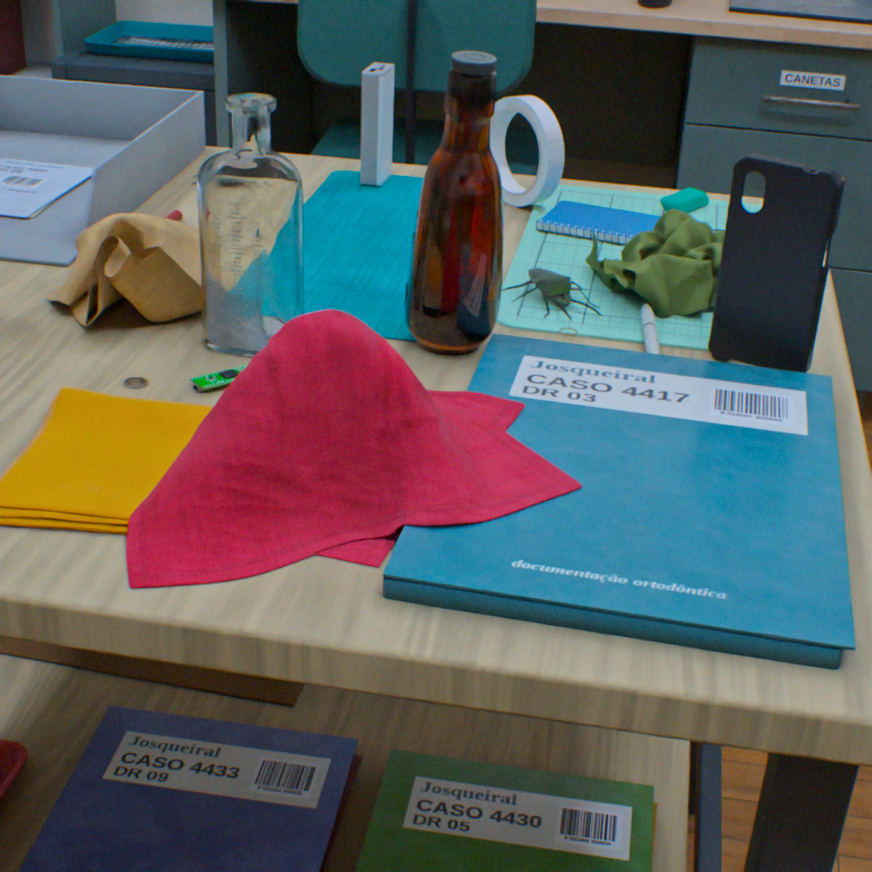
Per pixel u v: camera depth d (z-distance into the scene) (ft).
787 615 2.242
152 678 4.455
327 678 2.248
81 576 2.352
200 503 2.419
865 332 8.079
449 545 2.391
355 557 2.432
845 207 7.752
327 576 2.383
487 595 2.280
